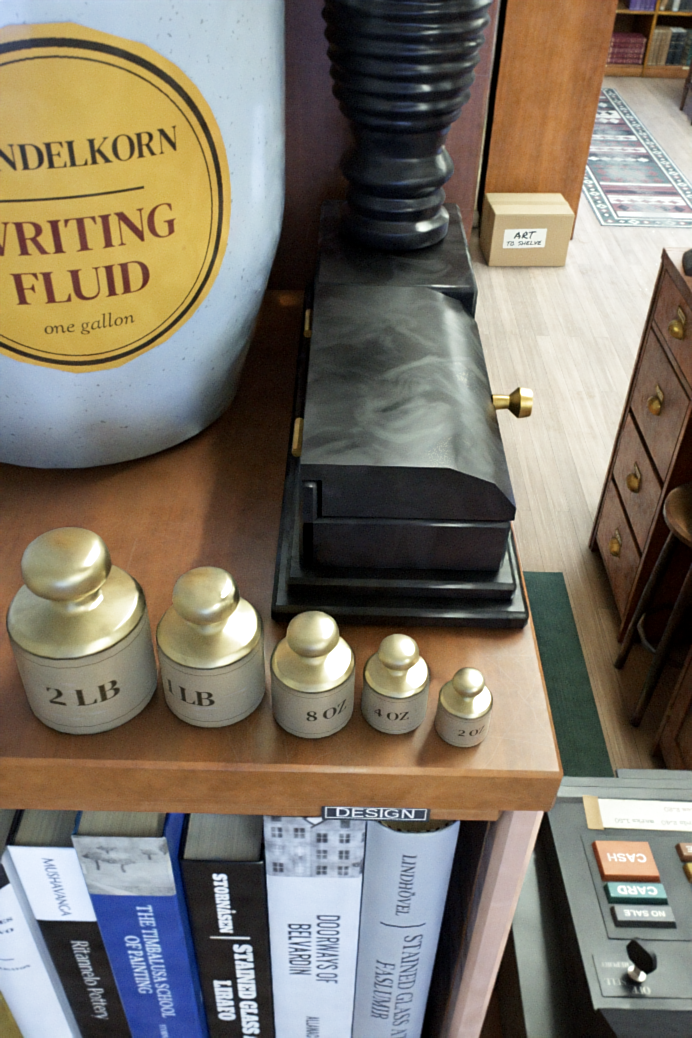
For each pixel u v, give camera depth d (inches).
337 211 23.25
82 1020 22.46
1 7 12.78
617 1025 25.03
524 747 14.31
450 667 15.55
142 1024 21.48
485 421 16.52
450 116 19.81
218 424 21.11
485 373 18.52
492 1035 32.45
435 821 16.94
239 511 18.66
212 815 18.47
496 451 16.09
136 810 15.01
